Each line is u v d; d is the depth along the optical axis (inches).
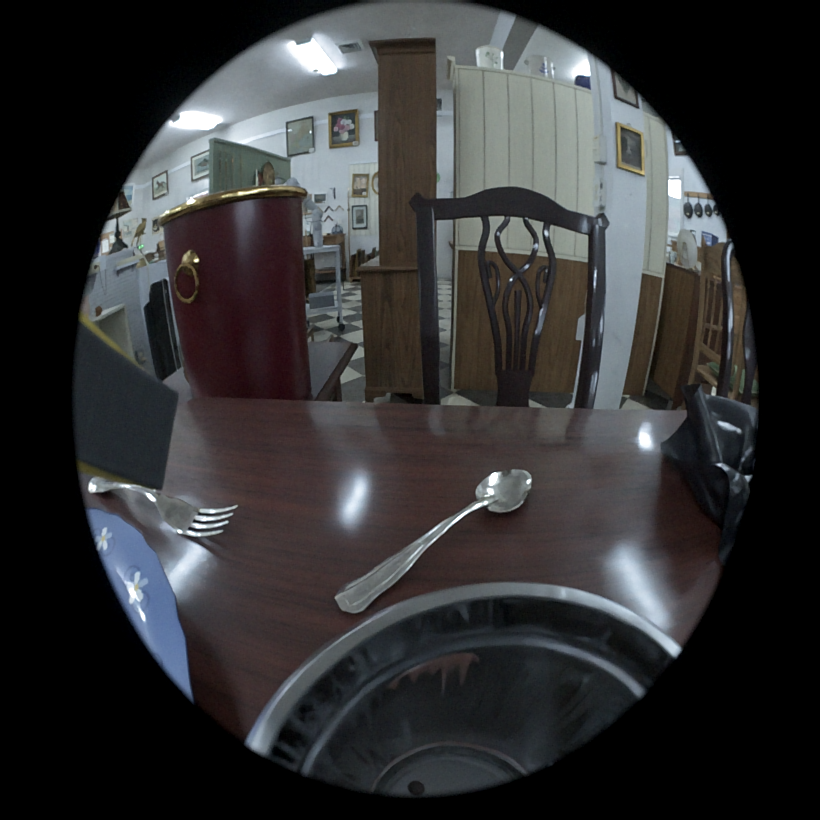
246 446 10.27
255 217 17.49
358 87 180.77
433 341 27.57
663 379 76.10
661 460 9.22
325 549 7.01
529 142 61.36
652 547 6.39
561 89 54.61
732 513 5.26
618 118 37.17
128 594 4.16
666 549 6.23
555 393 83.85
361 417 11.93
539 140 60.85
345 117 198.56
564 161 62.05
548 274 26.70
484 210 25.85
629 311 50.09
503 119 59.82
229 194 15.60
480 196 25.40
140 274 73.46
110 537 5.09
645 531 6.87
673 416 11.61
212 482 8.64
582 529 7.27
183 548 6.45
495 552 6.94
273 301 20.40
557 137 59.94
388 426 11.42
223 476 8.91
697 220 117.61
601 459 9.56
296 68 135.46
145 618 3.85
